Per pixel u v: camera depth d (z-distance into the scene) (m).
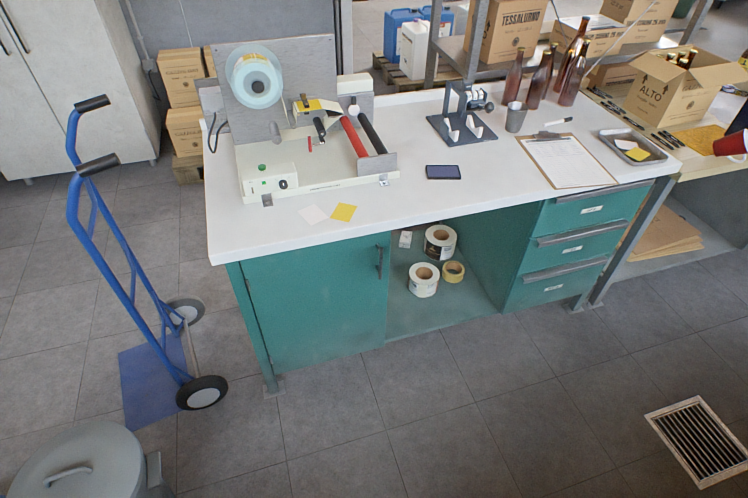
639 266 2.113
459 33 4.079
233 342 1.973
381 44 4.693
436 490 1.546
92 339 1.970
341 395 1.799
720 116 1.834
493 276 1.878
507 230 1.688
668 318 2.111
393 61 3.922
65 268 2.279
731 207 2.206
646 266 2.114
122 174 2.893
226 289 2.196
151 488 1.204
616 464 1.619
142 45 2.864
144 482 1.199
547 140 1.558
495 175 1.402
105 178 2.858
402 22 3.706
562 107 1.755
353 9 5.576
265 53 1.287
